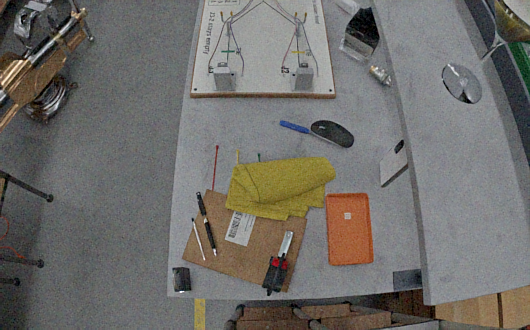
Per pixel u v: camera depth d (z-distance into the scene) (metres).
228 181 0.727
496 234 0.336
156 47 1.935
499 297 1.158
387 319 0.840
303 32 0.885
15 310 1.279
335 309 1.270
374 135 0.786
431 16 0.474
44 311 1.298
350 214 0.705
